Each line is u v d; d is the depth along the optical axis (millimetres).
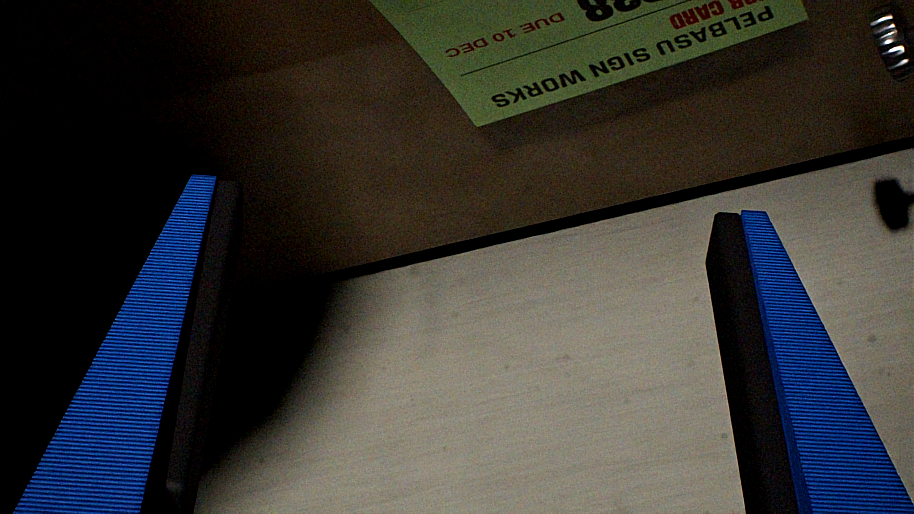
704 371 630
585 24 498
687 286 642
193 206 125
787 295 121
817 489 105
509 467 633
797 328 118
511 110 531
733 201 649
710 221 648
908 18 534
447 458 639
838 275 631
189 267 119
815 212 641
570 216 661
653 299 643
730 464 616
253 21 474
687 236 648
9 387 687
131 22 464
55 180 533
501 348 649
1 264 595
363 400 654
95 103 502
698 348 633
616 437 628
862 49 549
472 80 517
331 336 665
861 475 106
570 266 654
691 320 637
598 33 502
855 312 625
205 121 523
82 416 105
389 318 663
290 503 646
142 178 533
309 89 516
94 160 535
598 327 644
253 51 489
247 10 469
